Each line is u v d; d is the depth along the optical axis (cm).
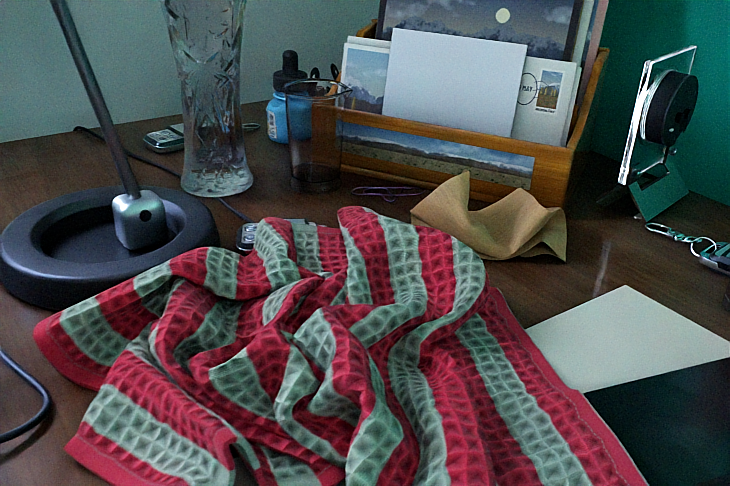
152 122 77.5
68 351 39.0
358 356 33.5
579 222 59.0
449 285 43.9
